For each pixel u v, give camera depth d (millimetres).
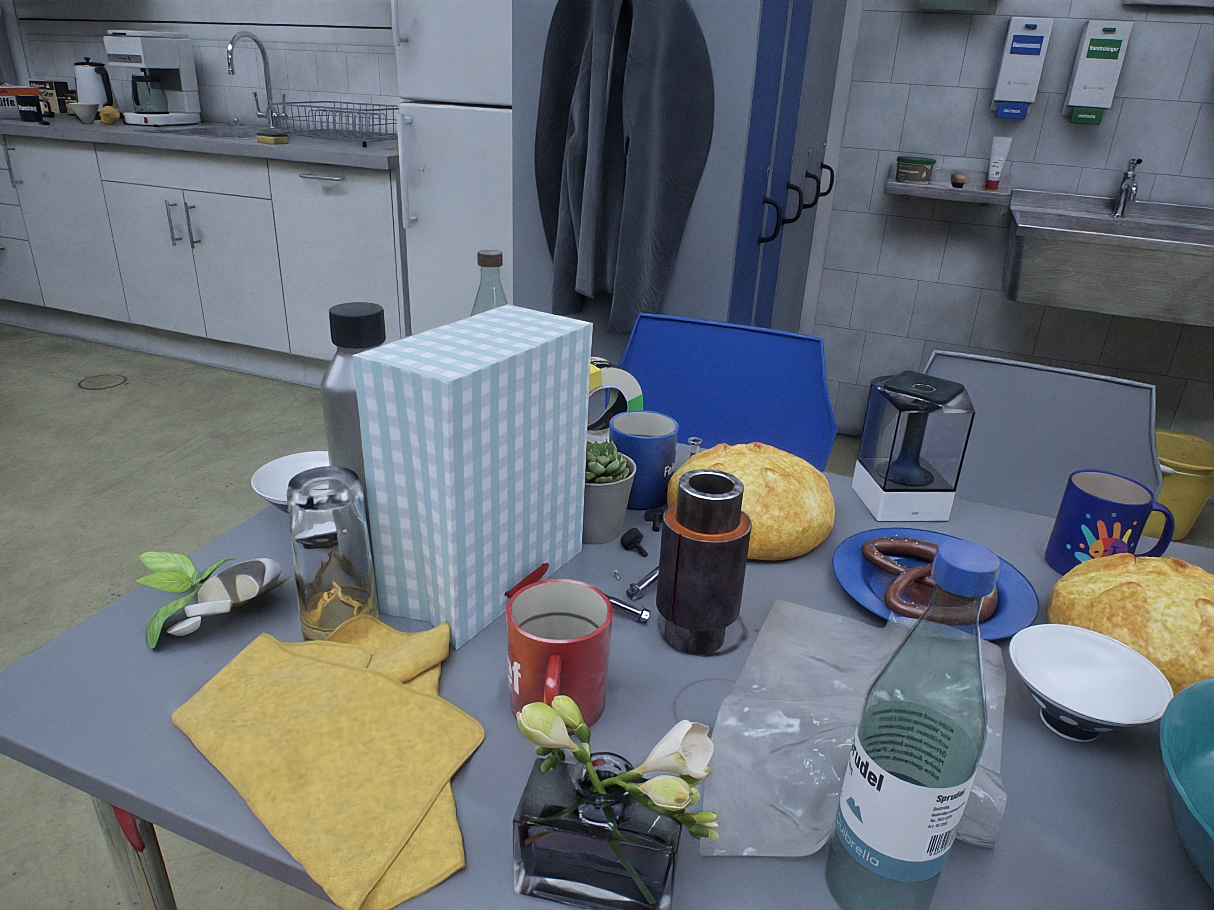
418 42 2416
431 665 687
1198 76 2271
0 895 1256
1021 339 2706
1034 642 699
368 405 676
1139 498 869
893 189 2527
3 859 1313
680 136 1592
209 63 3436
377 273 2846
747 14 1474
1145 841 572
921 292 2764
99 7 3540
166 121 3282
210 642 721
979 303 2711
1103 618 706
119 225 3203
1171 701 579
